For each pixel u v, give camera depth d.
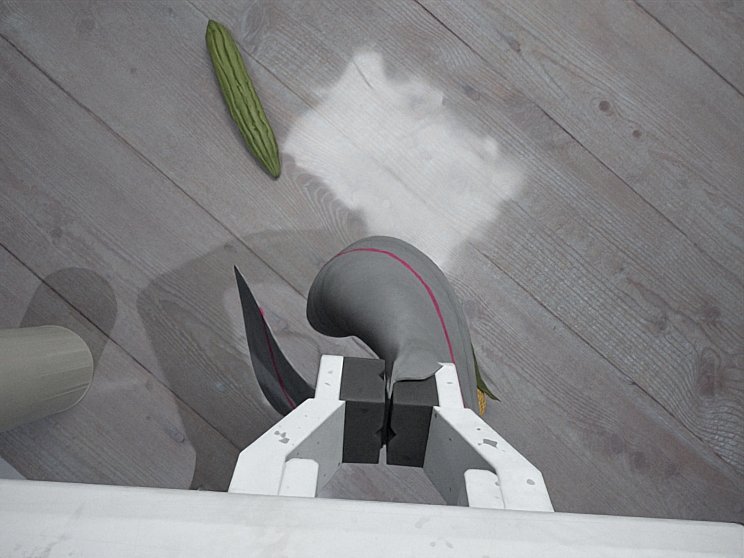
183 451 0.603
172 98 0.619
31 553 0.064
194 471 0.603
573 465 0.620
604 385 0.625
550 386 0.622
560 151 0.634
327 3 0.630
